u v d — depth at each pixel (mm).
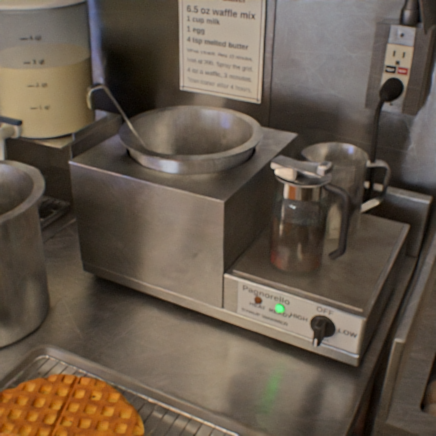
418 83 781
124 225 748
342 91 883
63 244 912
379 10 805
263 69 928
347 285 684
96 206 757
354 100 881
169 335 734
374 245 760
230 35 922
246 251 749
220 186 687
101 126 978
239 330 744
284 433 606
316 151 787
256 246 754
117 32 1026
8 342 710
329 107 905
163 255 739
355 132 903
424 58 763
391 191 866
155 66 1021
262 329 716
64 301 790
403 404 666
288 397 648
